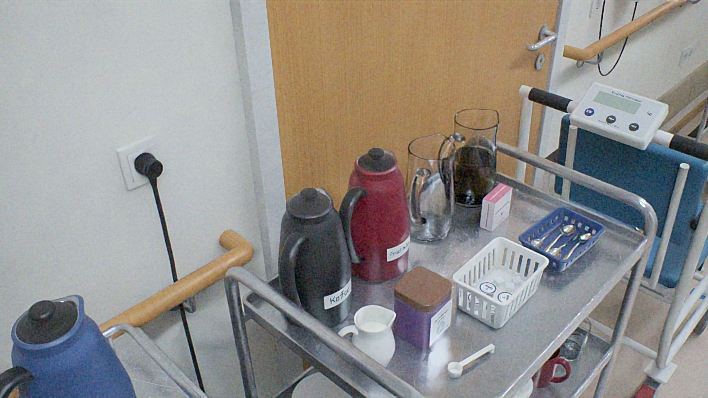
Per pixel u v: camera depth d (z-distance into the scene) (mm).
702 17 3036
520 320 1172
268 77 1212
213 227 1308
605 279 1255
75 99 991
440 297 1073
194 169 1214
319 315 1141
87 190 1069
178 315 1336
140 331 1045
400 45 1470
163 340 1333
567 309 1192
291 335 1128
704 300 2141
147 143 1107
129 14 999
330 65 1333
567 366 1389
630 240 1350
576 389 1411
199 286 1219
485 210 1369
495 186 1529
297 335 1157
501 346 1123
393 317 1048
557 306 1199
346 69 1373
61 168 1020
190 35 1092
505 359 1099
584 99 1548
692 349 2221
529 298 1218
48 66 940
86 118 1017
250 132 1259
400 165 1663
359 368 939
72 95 985
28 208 1006
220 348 1474
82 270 1124
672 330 1725
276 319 1191
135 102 1068
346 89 1398
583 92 2368
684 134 3439
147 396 938
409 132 1633
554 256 1254
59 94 969
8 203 979
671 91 3088
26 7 885
